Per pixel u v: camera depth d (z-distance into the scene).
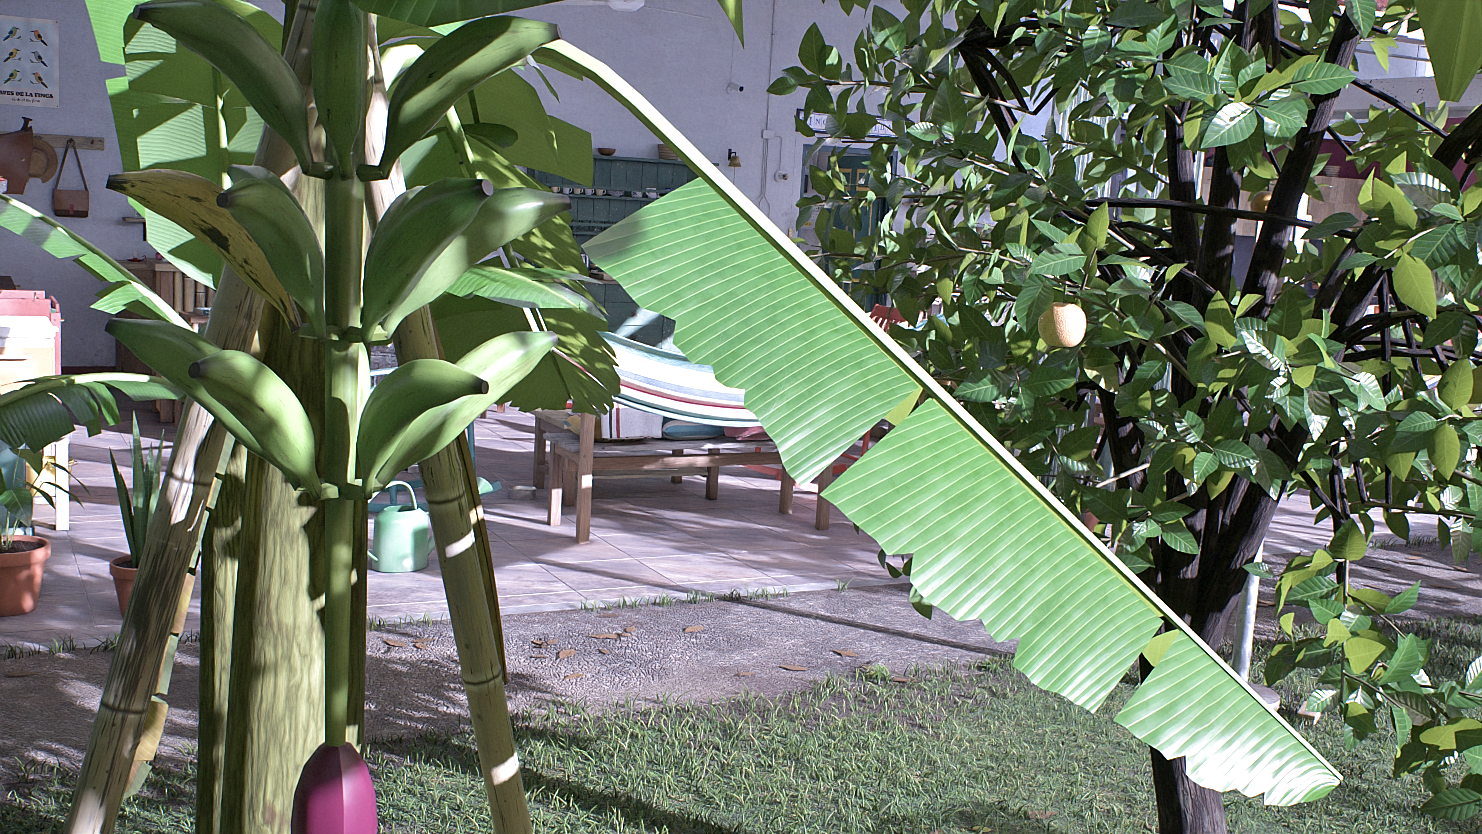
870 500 1.884
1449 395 2.233
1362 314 2.894
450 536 2.247
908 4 3.398
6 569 5.330
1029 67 3.034
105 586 5.841
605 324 3.119
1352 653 2.234
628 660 5.305
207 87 2.757
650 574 6.503
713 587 6.350
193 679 4.850
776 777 4.322
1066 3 14.472
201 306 9.568
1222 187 2.939
